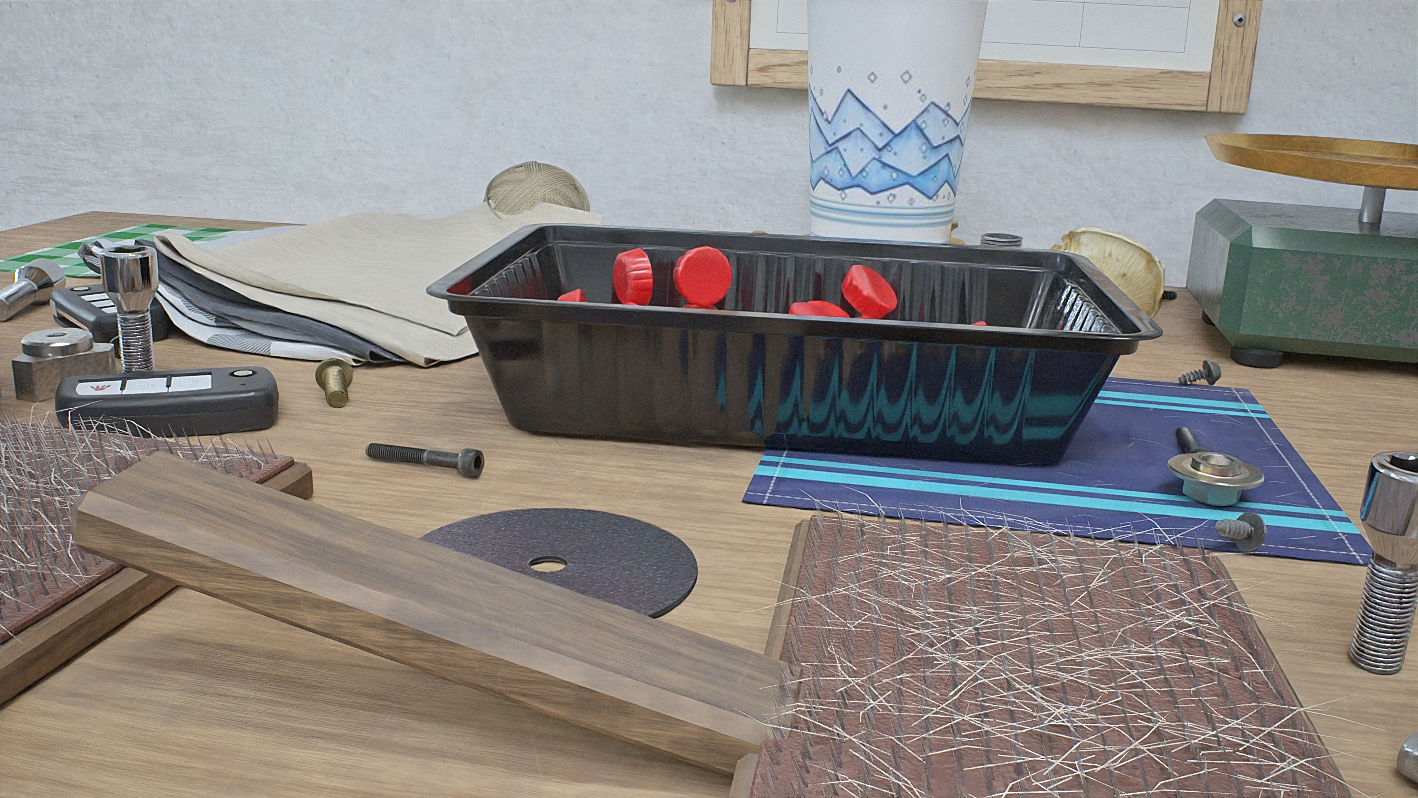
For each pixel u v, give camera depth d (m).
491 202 0.702
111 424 0.397
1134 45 0.681
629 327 0.388
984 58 0.697
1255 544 0.342
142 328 0.457
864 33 0.556
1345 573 0.336
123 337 0.456
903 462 0.406
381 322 0.516
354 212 0.807
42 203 0.849
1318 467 0.420
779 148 0.745
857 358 0.386
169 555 0.231
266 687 0.259
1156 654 0.245
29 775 0.225
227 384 0.416
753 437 0.409
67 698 0.251
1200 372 0.508
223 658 0.270
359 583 0.230
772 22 0.713
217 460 0.348
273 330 0.517
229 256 0.581
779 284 0.514
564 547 0.329
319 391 0.460
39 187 0.846
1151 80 0.680
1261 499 0.385
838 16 0.561
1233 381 0.524
